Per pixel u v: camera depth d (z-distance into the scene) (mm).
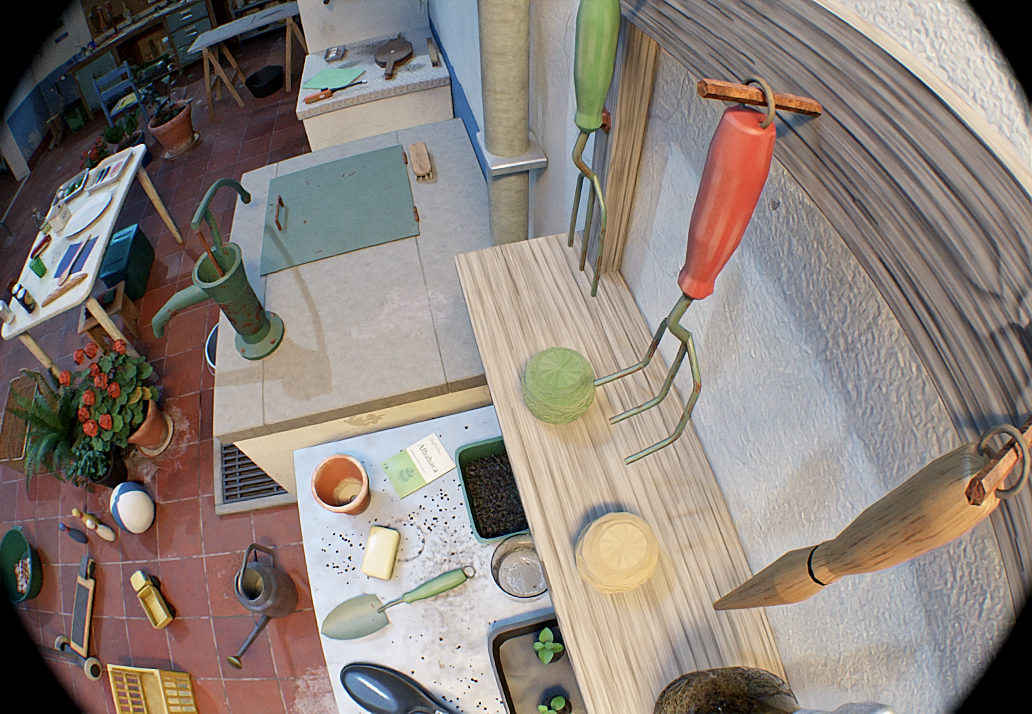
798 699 370
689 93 394
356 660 776
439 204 1534
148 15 3489
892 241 173
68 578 1444
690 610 440
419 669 773
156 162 3076
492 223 1024
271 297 1352
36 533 1527
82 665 1168
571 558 475
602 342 608
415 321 1298
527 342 609
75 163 3357
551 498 509
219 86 3407
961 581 185
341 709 718
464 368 1224
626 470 523
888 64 138
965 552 186
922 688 200
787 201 316
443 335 1275
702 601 444
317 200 1559
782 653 407
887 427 259
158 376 2044
